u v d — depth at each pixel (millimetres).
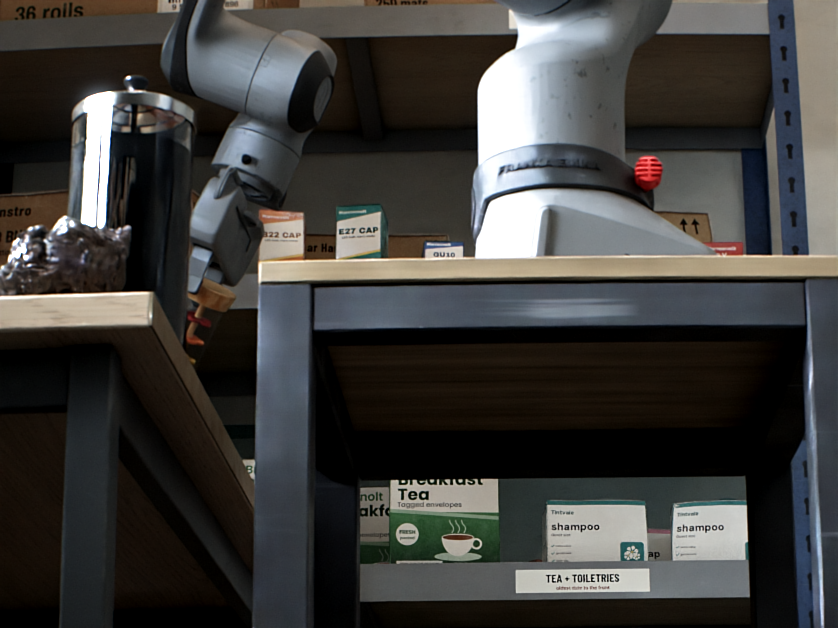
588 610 2817
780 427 1491
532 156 1425
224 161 2153
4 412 1291
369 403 1532
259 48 2066
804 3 3150
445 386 1492
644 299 1265
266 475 1244
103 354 1279
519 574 2555
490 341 1287
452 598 2550
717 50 2820
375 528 2800
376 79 2905
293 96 2070
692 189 3090
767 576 1587
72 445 1268
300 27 2696
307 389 1254
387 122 3057
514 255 1409
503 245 1422
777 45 2687
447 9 2700
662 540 2803
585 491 3002
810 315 1261
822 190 3089
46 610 2178
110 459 1270
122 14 2702
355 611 1584
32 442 1509
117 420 1292
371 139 3077
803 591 2548
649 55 2836
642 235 1412
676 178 3093
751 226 3058
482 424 1594
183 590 2079
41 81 2872
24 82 2873
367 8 2701
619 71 1477
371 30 2695
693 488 3002
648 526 2992
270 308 1264
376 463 1607
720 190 3089
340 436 1503
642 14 1519
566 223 1405
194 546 1694
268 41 2072
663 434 1610
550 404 1541
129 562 1940
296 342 1259
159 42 2693
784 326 1263
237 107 2099
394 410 1552
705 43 2798
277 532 1237
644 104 3002
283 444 1247
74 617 1248
